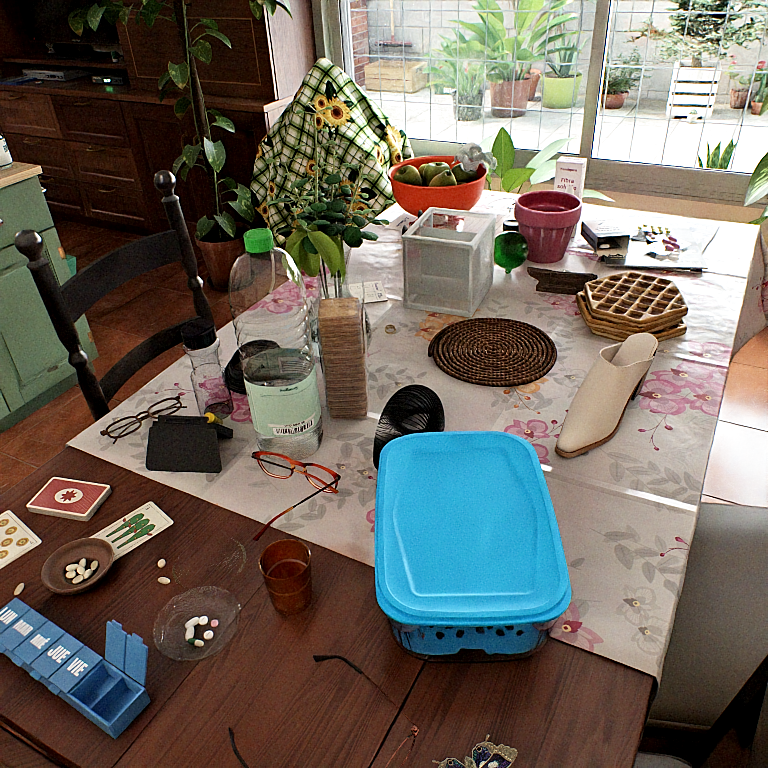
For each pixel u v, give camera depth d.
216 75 3.003
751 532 1.207
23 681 0.722
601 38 2.534
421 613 0.654
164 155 3.282
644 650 0.711
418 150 3.159
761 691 0.790
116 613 0.787
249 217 2.965
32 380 2.335
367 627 0.756
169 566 0.841
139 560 0.852
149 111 3.179
